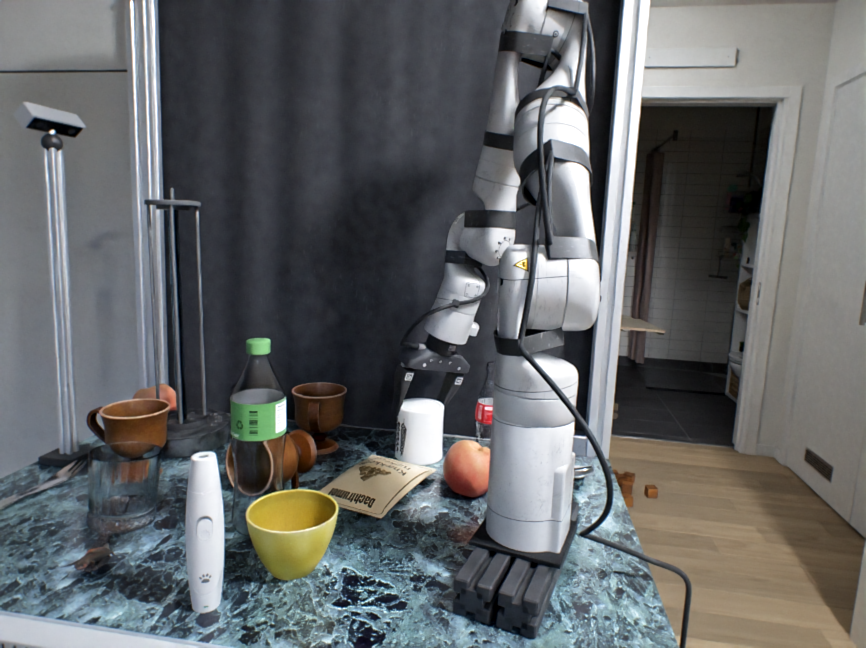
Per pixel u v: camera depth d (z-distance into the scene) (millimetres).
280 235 1105
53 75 1321
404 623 567
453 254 909
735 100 3270
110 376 1405
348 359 1116
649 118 5446
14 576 616
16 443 1485
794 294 3313
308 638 541
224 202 1111
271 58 1057
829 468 2828
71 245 1374
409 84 1024
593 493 875
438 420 957
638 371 5564
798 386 3217
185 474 882
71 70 1313
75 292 1390
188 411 1036
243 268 1118
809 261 3156
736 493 2925
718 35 3200
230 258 1125
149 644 529
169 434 951
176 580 621
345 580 633
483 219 859
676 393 4812
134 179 1078
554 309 584
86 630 544
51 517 740
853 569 2275
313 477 890
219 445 988
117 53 1285
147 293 1107
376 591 616
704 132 5376
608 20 959
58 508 763
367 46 1025
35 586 601
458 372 973
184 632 542
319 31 1034
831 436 2832
